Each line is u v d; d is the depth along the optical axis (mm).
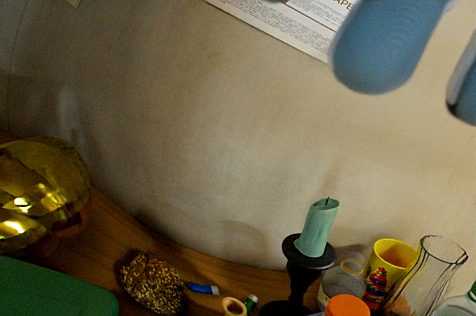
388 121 338
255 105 222
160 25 109
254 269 230
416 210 409
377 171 345
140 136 109
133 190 86
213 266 170
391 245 363
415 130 369
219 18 168
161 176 137
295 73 245
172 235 137
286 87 242
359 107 306
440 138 402
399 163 365
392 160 357
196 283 111
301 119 262
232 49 190
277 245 261
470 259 558
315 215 177
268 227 251
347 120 300
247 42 199
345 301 120
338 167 306
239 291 167
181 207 159
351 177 321
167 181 144
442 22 349
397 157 361
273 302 189
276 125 243
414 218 410
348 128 303
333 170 302
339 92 285
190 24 143
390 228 383
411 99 352
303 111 262
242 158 221
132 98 92
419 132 374
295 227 278
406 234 408
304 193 281
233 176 215
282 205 262
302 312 198
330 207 188
